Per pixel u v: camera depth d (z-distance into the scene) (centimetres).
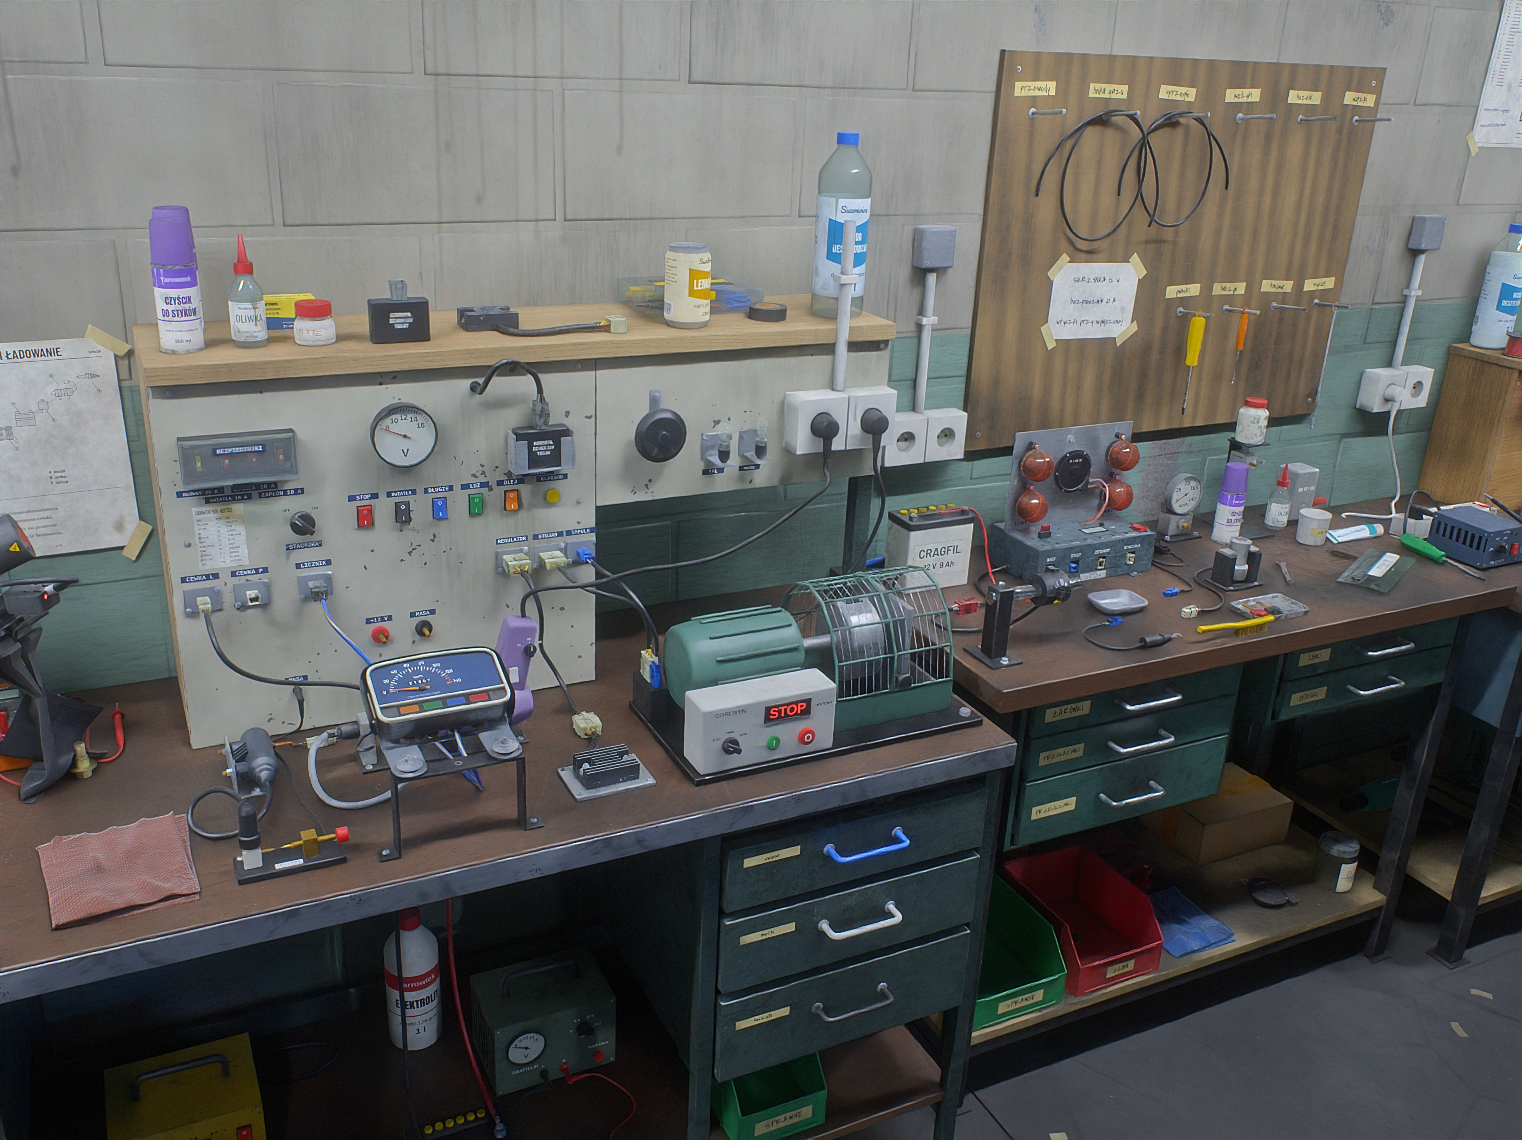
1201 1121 239.6
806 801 176.6
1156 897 273.2
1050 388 251.5
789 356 197.5
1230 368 270.7
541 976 216.9
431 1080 213.4
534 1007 210.0
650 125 201.0
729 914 181.0
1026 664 209.6
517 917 241.3
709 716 172.3
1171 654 215.6
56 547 183.9
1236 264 261.5
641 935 206.7
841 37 209.8
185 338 163.7
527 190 196.2
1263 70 247.6
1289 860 290.5
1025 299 241.6
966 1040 233.5
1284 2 246.6
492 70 188.1
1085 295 247.2
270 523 171.8
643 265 208.4
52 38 163.8
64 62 165.2
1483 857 274.9
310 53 177.1
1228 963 262.3
